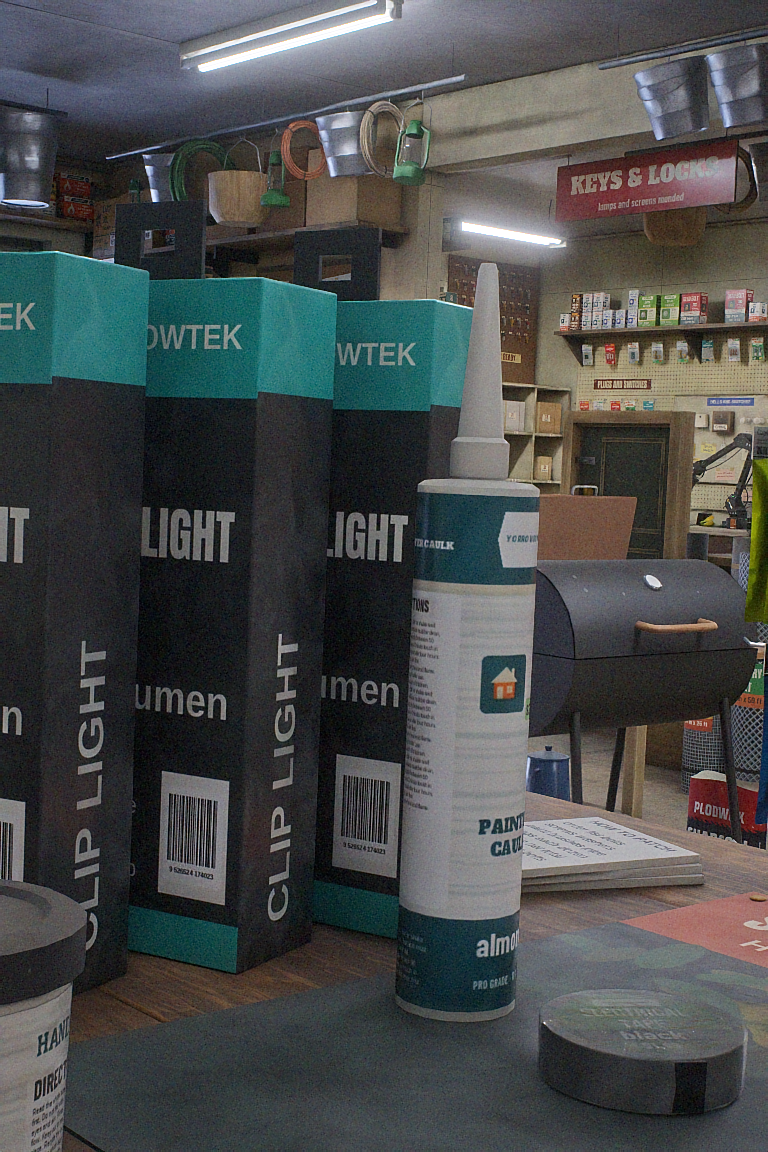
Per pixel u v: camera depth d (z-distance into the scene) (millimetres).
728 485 10273
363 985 697
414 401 756
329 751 787
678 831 1038
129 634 688
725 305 9987
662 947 773
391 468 763
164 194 7742
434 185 7298
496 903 656
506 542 645
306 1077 590
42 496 637
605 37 6103
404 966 667
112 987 686
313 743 750
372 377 767
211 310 702
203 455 707
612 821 1060
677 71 5638
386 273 7416
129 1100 562
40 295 633
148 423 720
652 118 5749
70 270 637
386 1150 530
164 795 724
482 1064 610
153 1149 523
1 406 644
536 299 11497
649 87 5696
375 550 769
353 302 771
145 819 730
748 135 7046
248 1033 633
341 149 6711
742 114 5458
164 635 721
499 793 653
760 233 10086
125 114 7834
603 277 11060
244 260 8095
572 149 6663
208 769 712
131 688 692
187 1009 662
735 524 9744
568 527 4683
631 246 10871
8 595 646
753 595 2511
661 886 896
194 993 683
